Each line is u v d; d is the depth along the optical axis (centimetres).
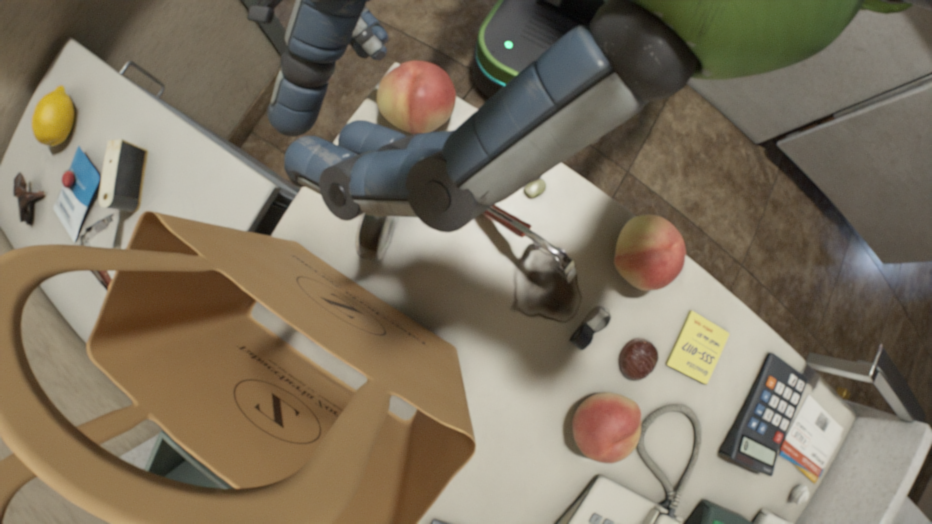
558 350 44.3
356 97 129.9
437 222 8.8
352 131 12.5
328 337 20.4
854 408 48.0
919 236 94.5
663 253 37.5
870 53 64.3
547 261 44.4
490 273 44.1
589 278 44.7
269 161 127.9
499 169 7.4
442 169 8.0
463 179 7.8
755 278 136.0
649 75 5.2
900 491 30.4
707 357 44.6
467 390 43.7
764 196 137.1
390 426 39.5
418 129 39.4
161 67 73.7
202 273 28.1
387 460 32.4
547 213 44.6
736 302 45.6
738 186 136.5
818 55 80.4
